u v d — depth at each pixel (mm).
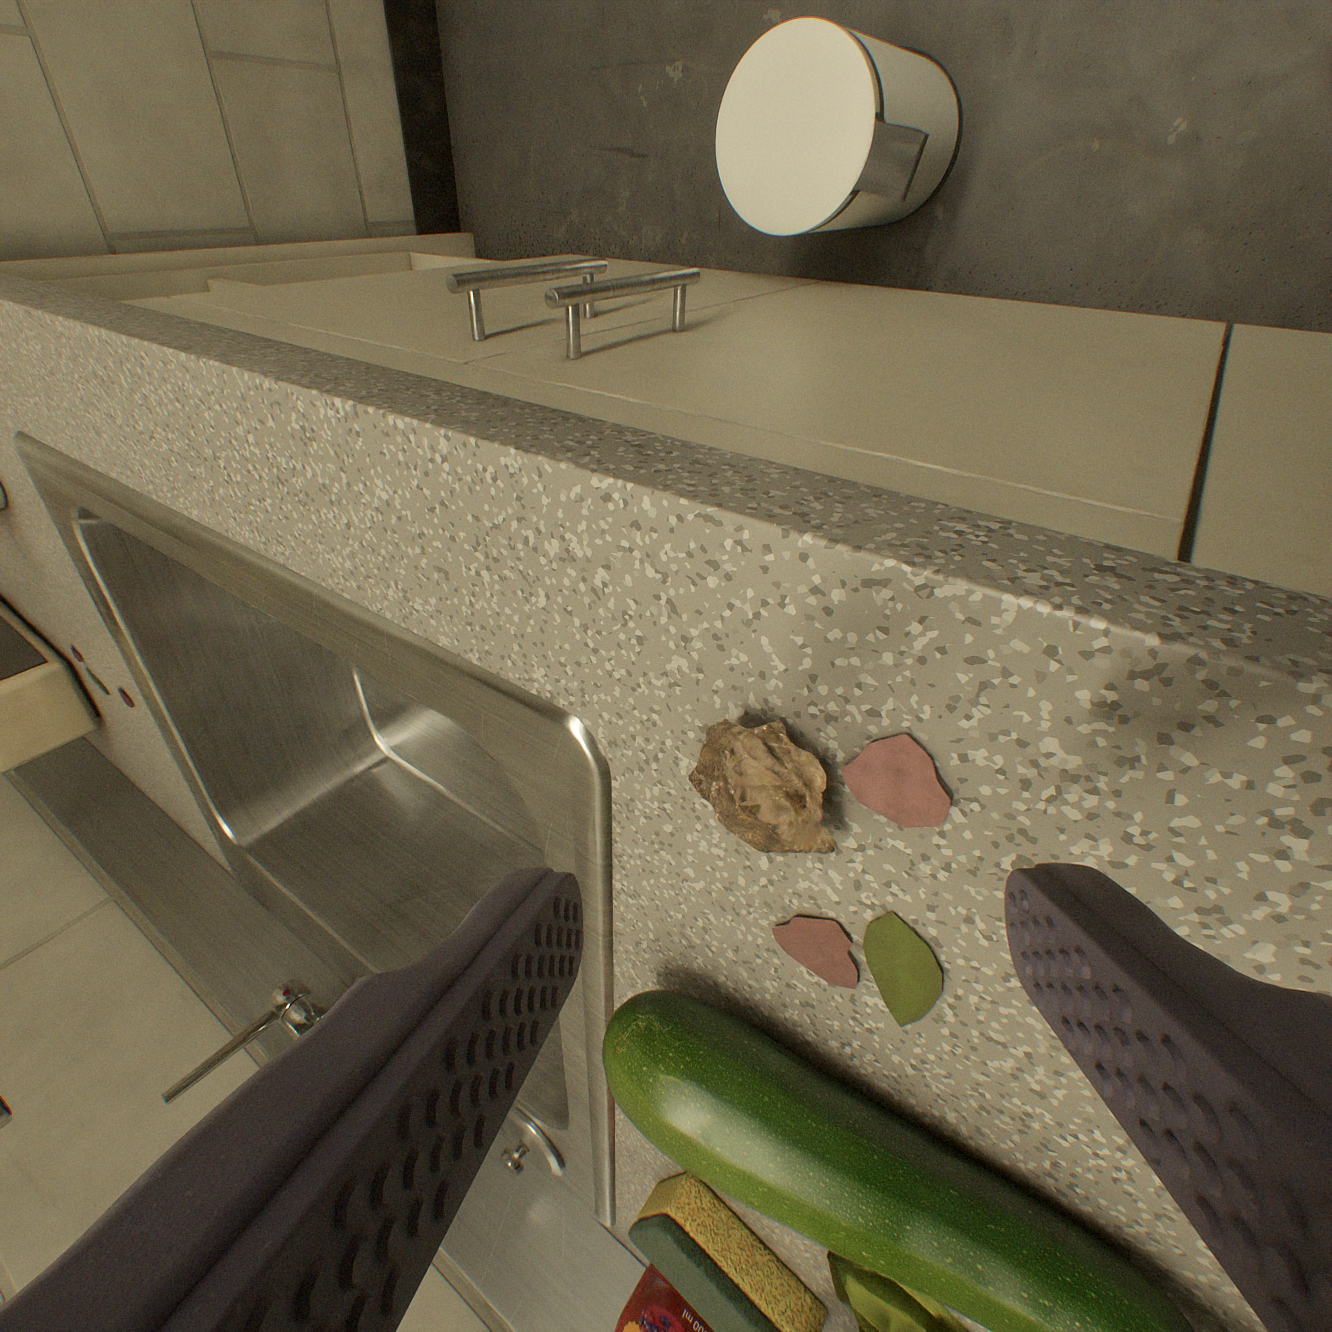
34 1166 579
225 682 642
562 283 771
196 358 286
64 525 516
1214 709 125
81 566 541
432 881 665
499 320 581
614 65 1011
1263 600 137
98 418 381
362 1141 50
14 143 812
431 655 277
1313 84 648
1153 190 743
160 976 715
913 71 709
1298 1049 52
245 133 990
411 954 607
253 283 1015
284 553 322
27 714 748
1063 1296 190
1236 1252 50
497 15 1079
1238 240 723
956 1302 201
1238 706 122
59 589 638
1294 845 127
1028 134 781
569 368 449
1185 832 138
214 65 935
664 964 289
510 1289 512
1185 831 138
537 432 213
